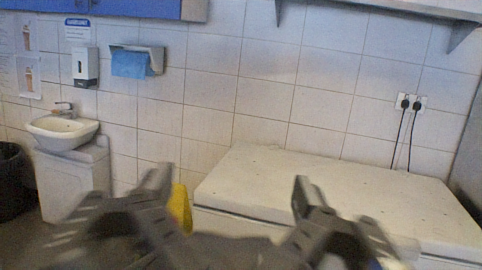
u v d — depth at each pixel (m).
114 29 1.716
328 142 1.620
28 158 2.202
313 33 1.476
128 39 1.714
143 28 1.673
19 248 1.799
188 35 1.626
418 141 1.503
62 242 0.101
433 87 1.410
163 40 1.667
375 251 0.117
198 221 1.142
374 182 1.338
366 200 1.172
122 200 0.141
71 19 1.762
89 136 1.873
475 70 1.339
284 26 1.498
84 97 1.905
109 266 1.795
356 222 0.136
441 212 1.130
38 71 1.932
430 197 1.247
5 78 2.022
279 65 1.562
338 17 1.425
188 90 1.720
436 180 1.430
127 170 1.990
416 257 0.917
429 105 1.439
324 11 1.432
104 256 1.868
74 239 0.104
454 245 0.933
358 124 1.554
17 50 1.929
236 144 1.596
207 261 0.093
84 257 0.111
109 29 1.723
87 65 1.710
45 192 1.994
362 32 1.419
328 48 1.480
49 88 1.955
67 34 1.799
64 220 0.113
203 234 0.121
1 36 1.931
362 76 1.480
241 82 1.635
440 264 0.965
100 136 1.926
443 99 1.414
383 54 1.425
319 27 1.460
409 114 1.476
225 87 1.664
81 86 1.759
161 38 1.666
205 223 1.137
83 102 1.918
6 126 2.166
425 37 1.354
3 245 1.798
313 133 1.625
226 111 1.704
